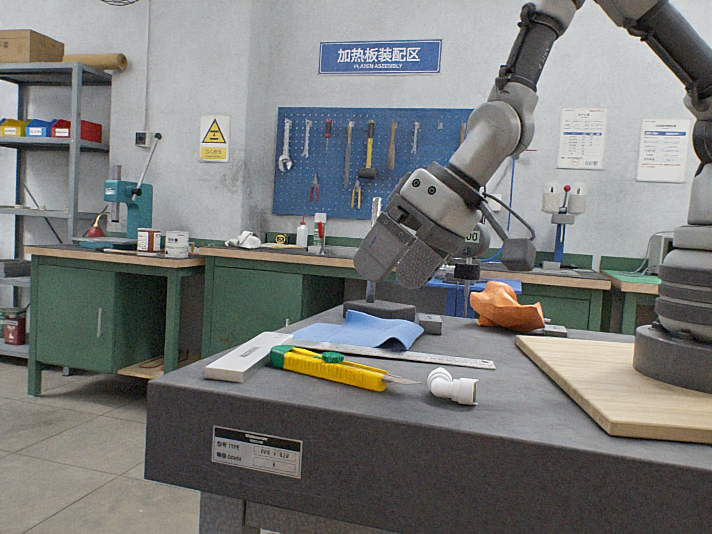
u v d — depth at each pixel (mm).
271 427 537
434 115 3180
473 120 574
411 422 501
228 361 615
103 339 2868
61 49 3731
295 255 2662
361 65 3296
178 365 3062
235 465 549
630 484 453
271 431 537
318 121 3367
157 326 3197
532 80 563
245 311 2779
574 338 952
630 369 687
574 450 464
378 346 781
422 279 641
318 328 886
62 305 2928
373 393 577
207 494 605
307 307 2776
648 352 655
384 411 524
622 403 544
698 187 659
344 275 2638
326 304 3043
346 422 516
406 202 560
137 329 3032
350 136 3274
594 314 2346
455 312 1993
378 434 509
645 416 508
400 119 3233
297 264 2699
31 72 3634
